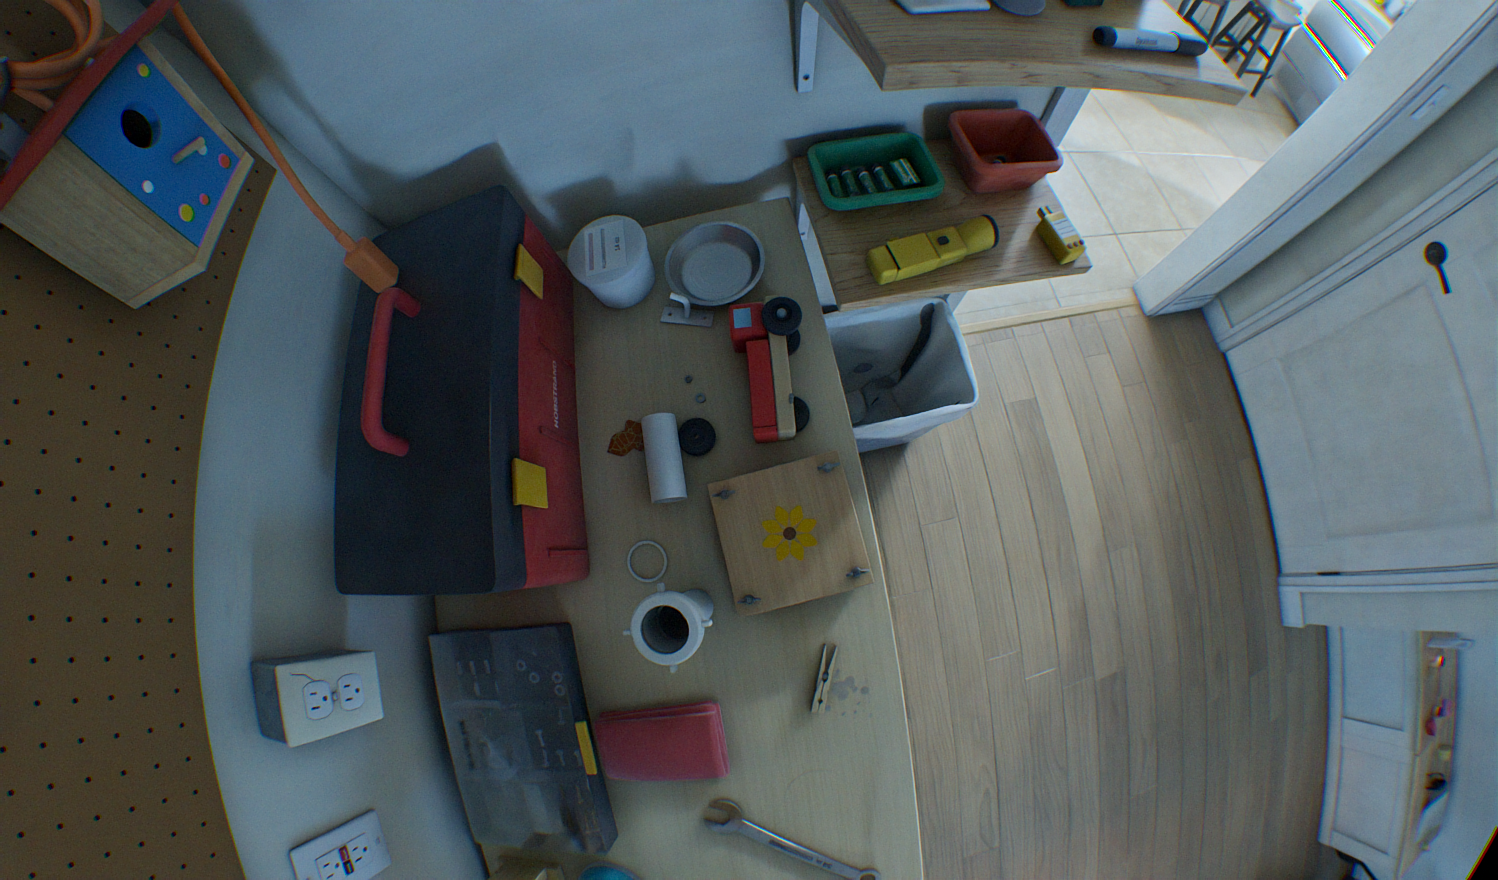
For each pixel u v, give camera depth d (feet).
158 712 0.459
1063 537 3.903
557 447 1.529
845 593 1.454
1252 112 4.808
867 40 0.745
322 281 1.358
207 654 0.693
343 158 1.325
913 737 3.646
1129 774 3.030
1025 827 3.124
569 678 1.407
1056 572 3.828
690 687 1.440
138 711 0.414
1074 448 4.106
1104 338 4.334
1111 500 3.893
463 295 1.275
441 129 1.374
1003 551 3.984
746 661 1.440
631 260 1.626
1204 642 3.233
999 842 3.130
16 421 0.288
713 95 1.509
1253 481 3.534
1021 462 4.173
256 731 0.745
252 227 0.947
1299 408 2.889
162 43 0.549
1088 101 5.256
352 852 0.825
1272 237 2.594
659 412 1.715
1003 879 2.970
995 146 1.696
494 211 1.352
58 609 0.315
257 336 1.058
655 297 1.848
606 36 1.202
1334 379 2.370
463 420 1.159
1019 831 3.123
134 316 0.581
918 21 0.745
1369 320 1.856
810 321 1.723
